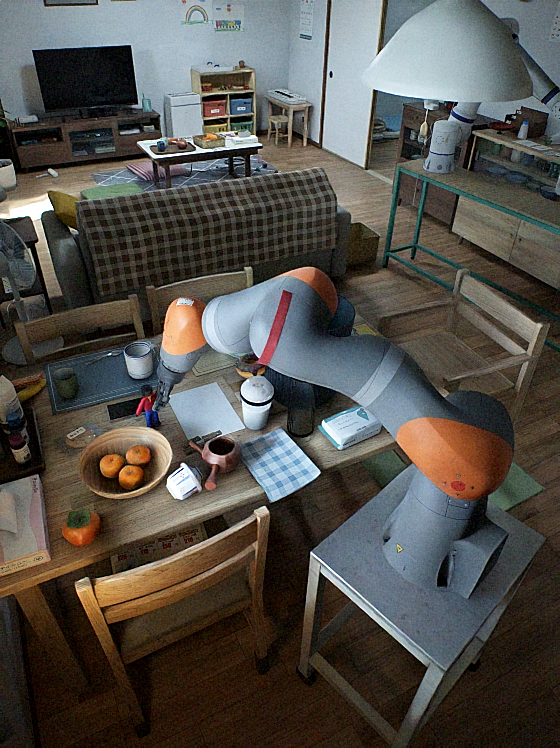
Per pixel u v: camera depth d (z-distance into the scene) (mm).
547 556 2051
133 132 5862
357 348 977
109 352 1832
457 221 4212
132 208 2777
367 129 5629
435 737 1556
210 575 1231
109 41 5642
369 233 4077
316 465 1444
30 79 5514
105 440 1437
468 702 1634
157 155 4753
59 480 1385
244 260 3090
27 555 1159
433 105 4354
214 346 1181
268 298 992
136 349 1730
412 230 4559
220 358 1815
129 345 1705
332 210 3196
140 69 5931
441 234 4504
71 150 5646
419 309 2157
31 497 1281
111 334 3217
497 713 1609
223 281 2127
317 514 2196
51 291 3620
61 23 5360
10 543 1178
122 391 1668
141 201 2803
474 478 929
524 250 3709
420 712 1184
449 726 1580
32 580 1166
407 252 4206
